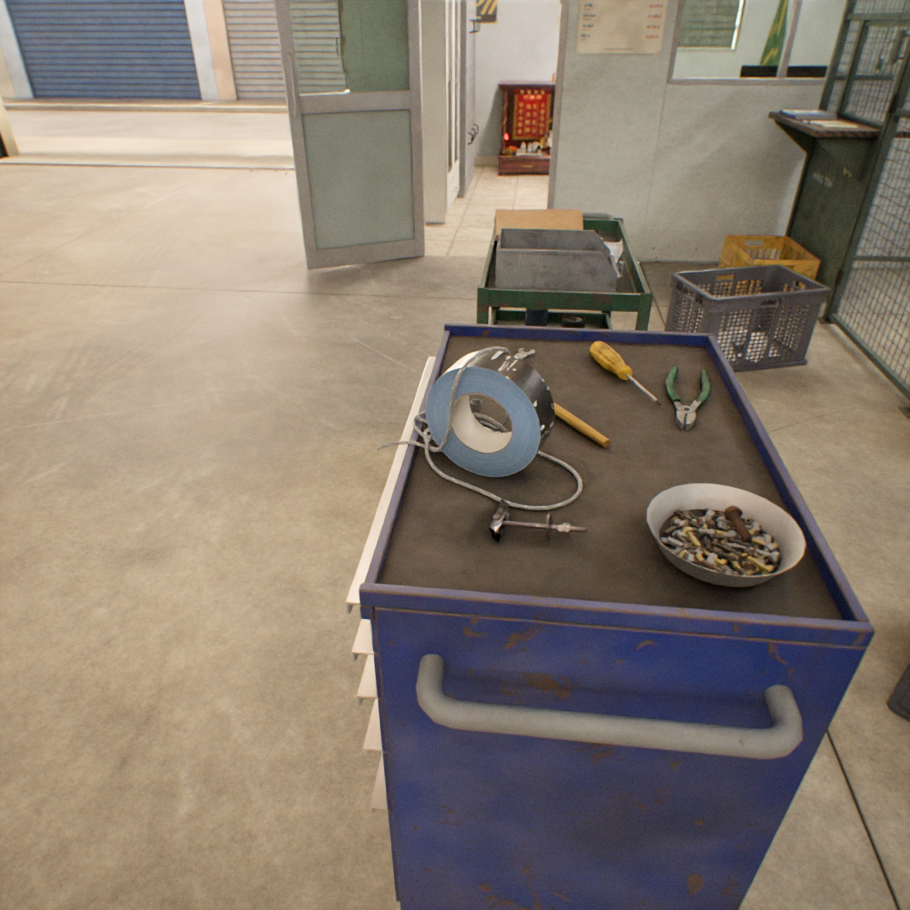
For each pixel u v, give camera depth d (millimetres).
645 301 1629
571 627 629
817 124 3390
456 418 816
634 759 725
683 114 4068
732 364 3149
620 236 2147
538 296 1657
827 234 3702
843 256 3459
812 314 3058
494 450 803
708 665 635
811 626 595
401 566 690
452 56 5126
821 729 665
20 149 8725
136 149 8707
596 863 848
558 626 630
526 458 784
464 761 763
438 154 5158
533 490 802
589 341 1175
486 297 1670
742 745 589
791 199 4250
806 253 3815
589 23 3870
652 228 4440
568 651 647
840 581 642
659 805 766
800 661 619
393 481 876
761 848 789
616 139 4182
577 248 1846
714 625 607
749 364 3132
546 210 2291
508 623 636
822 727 664
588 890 887
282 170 7440
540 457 862
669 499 733
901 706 1575
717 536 694
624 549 711
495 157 7547
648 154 4207
